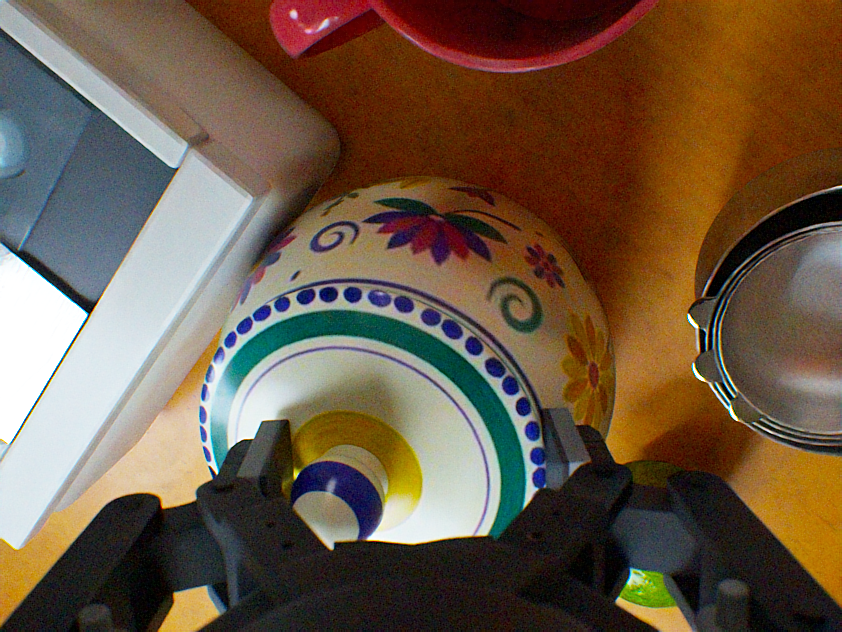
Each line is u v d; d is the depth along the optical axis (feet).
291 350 0.749
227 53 0.923
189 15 0.932
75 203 0.822
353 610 0.335
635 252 0.981
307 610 0.344
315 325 0.739
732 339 0.851
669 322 1.002
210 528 0.594
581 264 0.901
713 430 1.038
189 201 0.781
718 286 0.797
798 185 0.759
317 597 0.351
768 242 0.757
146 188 0.796
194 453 1.265
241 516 0.549
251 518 0.546
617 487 0.601
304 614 0.342
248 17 0.995
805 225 0.746
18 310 0.881
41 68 0.777
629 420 1.062
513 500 0.755
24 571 1.462
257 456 0.683
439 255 0.773
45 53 0.762
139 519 0.585
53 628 0.471
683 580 0.603
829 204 0.772
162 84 0.809
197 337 0.991
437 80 0.965
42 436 0.939
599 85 0.922
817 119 0.880
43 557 1.436
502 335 0.750
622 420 1.065
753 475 1.047
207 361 1.195
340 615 0.334
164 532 0.600
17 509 0.993
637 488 0.633
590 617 0.466
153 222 0.799
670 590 0.611
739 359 0.853
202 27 0.931
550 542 0.503
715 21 0.870
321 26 0.696
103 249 0.834
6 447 0.963
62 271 0.857
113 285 0.838
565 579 0.503
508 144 0.972
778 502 1.052
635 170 0.946
